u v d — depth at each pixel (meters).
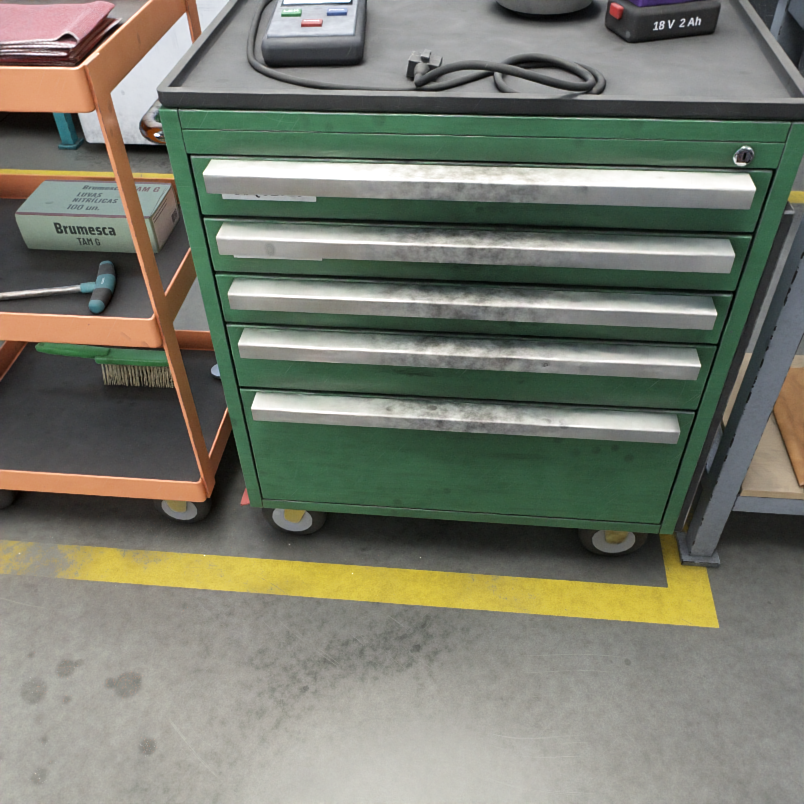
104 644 1.276
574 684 1.209
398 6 1.068
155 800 1.097
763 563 1.363
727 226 0.877
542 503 1.224
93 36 1.014
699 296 0.942
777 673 1.215
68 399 1.516
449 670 1.230
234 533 1.435
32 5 1.068
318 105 0.830
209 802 1.094
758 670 1.219
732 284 0.926
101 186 1.309
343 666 1.239
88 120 2.500
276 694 1.207
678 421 1.081
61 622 1.307
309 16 0.934
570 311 0.934
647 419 1.066
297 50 0.896
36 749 1.153
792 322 1.019
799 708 1.173
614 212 0.879
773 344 1.045
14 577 1.375
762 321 1.859
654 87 0.846
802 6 0.997
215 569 1.378
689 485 1.168
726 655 1.238
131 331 1.083
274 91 0.829
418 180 0.840
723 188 0.813
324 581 1.355
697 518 1.322
